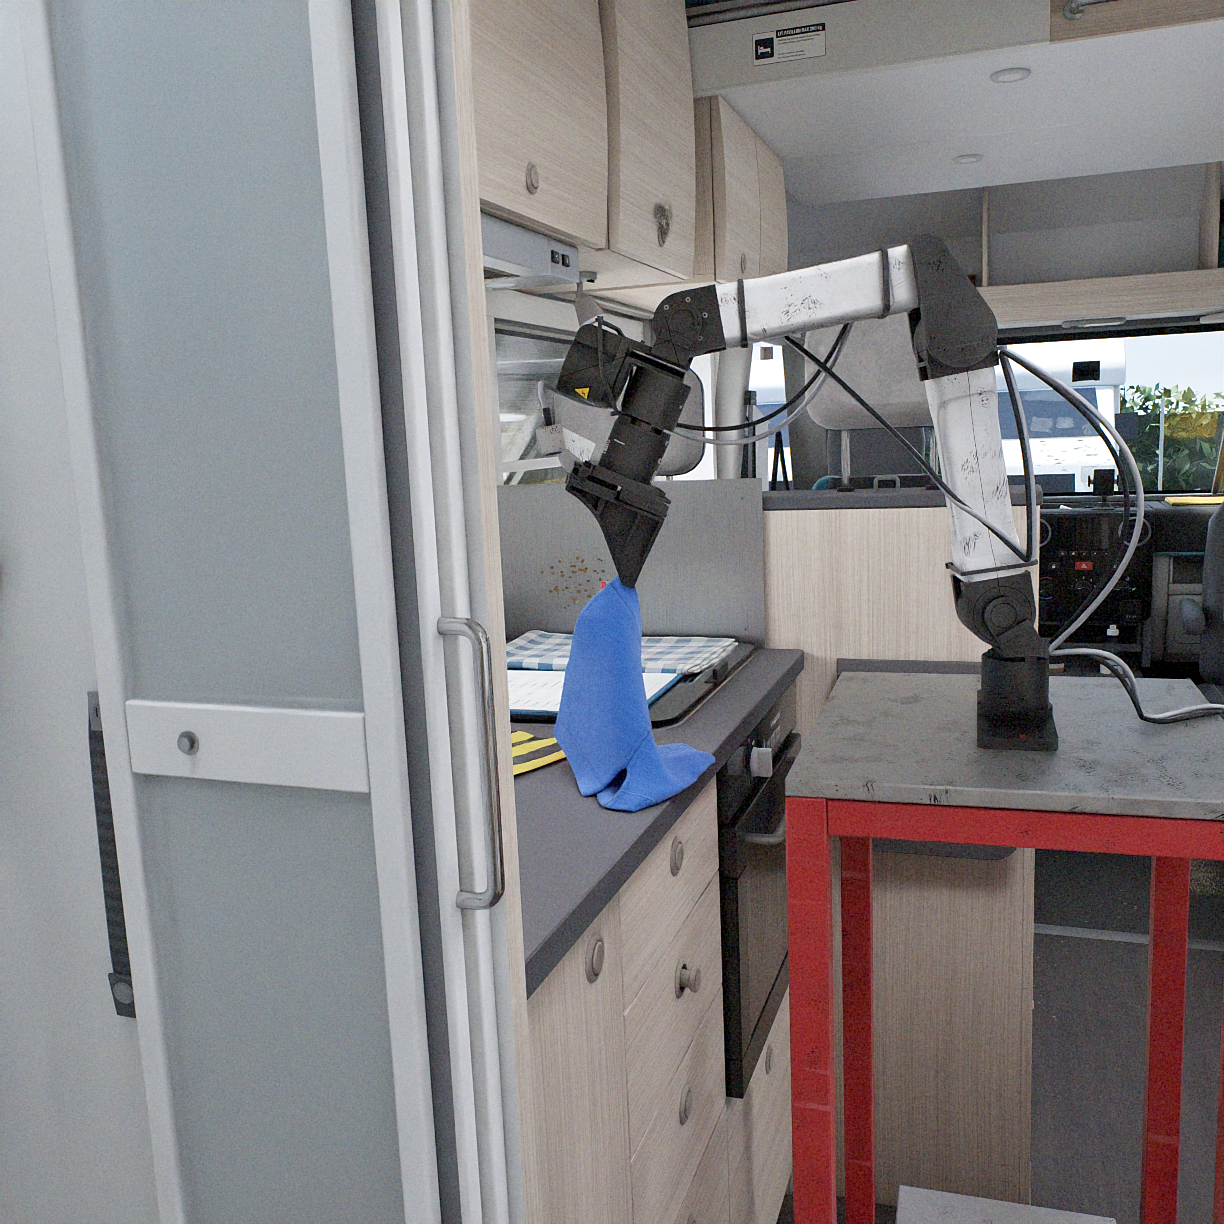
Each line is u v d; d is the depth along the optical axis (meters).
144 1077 0.643
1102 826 0.909
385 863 0.557
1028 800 0.922
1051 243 3.510
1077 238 3.484
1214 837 0.885
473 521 0.576
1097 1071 2.184
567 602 1.845
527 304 2.186
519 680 1.532
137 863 0.618
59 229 0.567
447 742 0.562
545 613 1.861
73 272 0.570
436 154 0.543
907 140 2.553
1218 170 3.095
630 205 1.765
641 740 1.071
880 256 1.045
